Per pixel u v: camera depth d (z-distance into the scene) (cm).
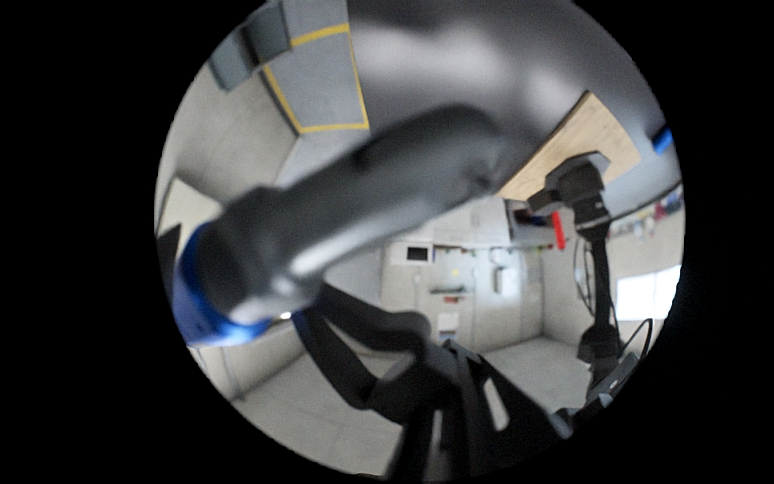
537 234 171.5
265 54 28.3
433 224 158.8
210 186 33.8
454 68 13.6
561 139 19.1
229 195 50.0
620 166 17.1
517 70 11.7
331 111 92.8
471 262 204.6
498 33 7.8
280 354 73.2
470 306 182.2
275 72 46.3
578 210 25.0
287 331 93.7
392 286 183.1
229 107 30.1
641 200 24.4
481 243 168.3
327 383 75.7
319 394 57.7
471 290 190.4
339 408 50.1
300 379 65.6
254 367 37.1
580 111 12.4
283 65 44.5
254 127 57.7
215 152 32.3
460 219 177.0
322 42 40.6
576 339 100.0
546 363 92.8
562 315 141.4
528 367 98.8
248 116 48.7
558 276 170.8
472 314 178.3
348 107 91.7
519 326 173.5
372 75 14.7
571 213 161.1
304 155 140.0
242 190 60.8
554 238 172.8
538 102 15.1
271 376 48.3
